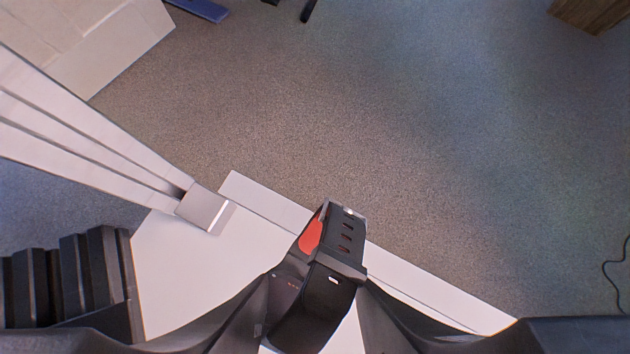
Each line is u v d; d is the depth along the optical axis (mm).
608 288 1153
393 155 1289
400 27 1497
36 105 125
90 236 258
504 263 1168
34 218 1162
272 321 140
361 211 1212
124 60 1326
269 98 1353
